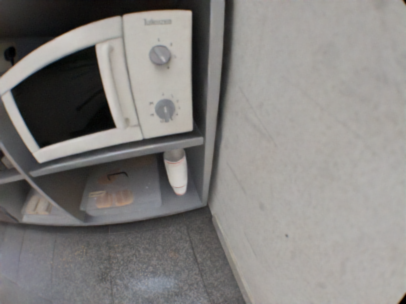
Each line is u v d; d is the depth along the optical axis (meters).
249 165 0.238
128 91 0.197
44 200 0.372
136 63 0.172
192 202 0.518
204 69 0.216
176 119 0.263
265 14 0.104
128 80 0.186
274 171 0.173
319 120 0.094
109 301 0.229
